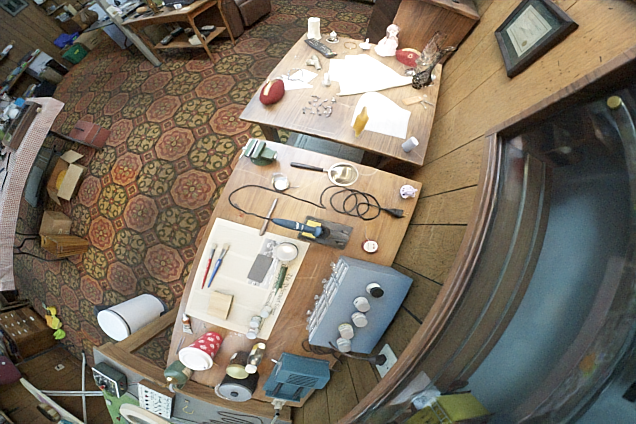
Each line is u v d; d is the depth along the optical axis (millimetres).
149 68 1508
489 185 177
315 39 662
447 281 181
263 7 1354
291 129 635
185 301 560
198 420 448
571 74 139
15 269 1241
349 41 685
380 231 589
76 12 962
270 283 568
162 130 1419
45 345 947
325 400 441
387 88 654
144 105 1450
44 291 1233
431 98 652
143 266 1302
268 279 569
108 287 1273
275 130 816
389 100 646
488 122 375
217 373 528
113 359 485
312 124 634
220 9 1008
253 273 566
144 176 1377
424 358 159
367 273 432
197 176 1377
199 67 1494
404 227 590
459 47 579
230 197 597
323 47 656
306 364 491
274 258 576
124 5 830
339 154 1129
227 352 541
